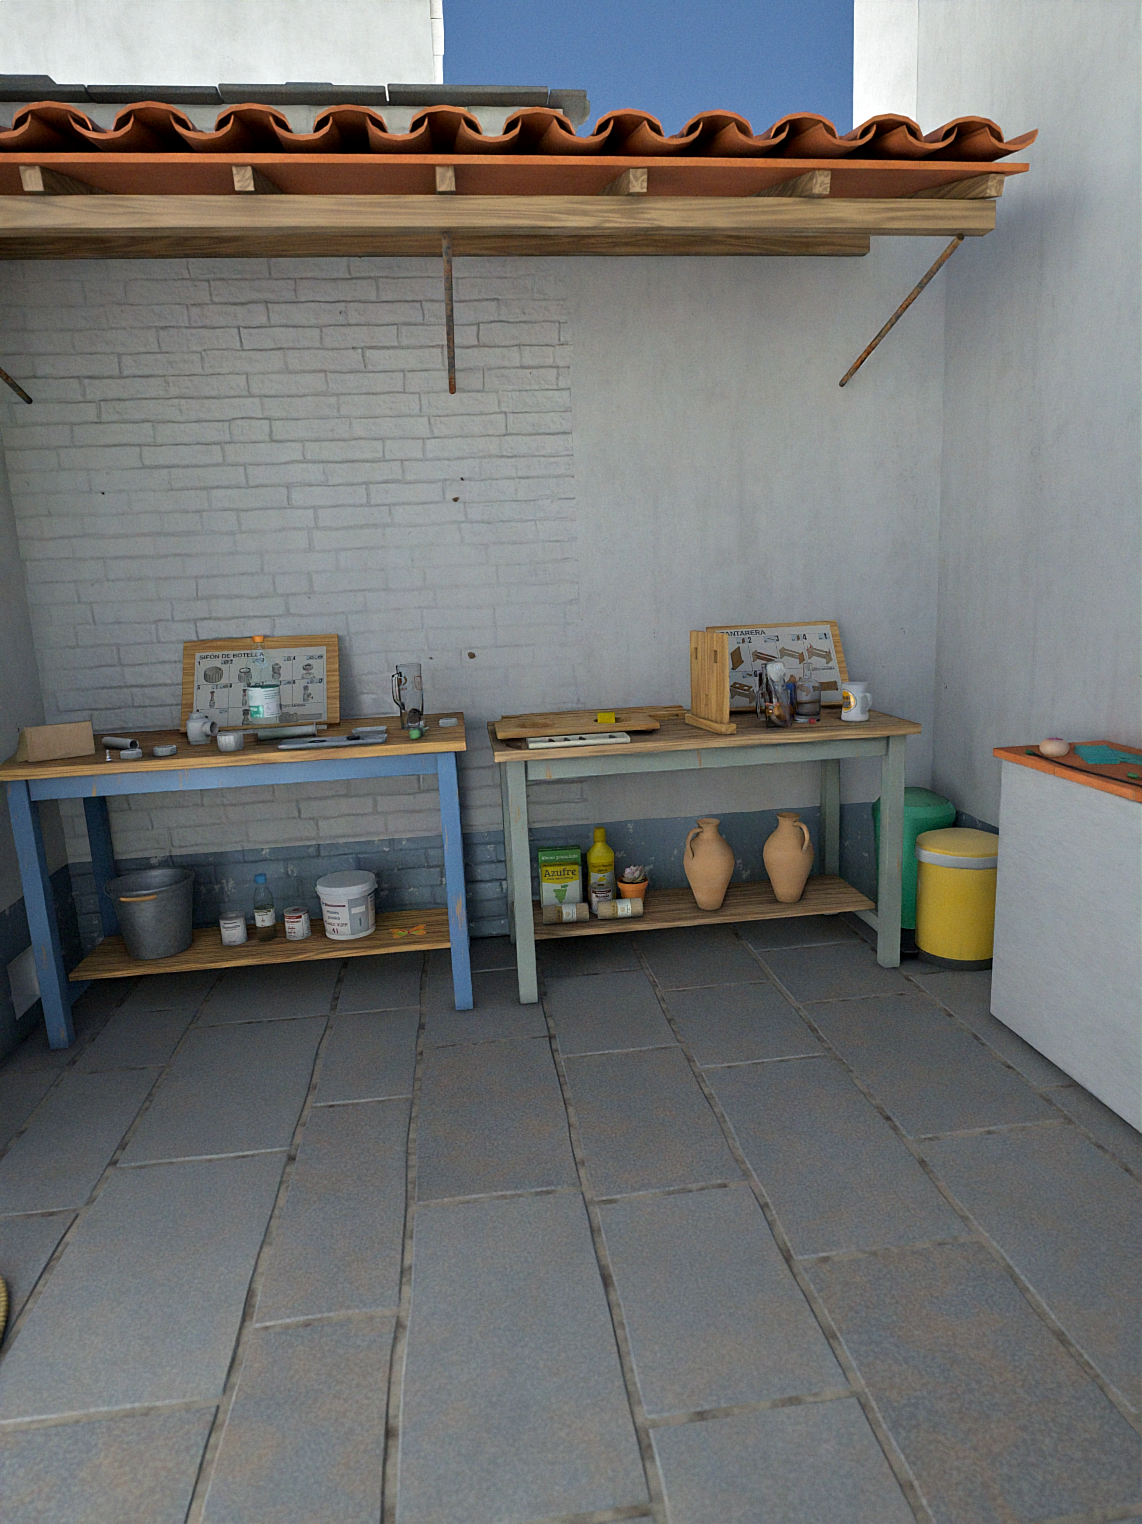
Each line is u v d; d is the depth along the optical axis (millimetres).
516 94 2941
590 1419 1485
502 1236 1914
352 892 3088
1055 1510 1305
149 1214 2026
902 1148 2143
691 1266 1805
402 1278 1814
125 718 3213
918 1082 2413
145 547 3121
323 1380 1581
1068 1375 1523
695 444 3293
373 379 3114
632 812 3520
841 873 3681
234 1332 1690
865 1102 2336
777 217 2398
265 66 6382
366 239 2984
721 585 3399
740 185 2608
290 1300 1763
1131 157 2383
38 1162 2233
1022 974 2577
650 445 3273
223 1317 1727
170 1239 1945
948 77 3186
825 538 3416
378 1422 1495
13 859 2888
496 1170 2130
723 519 3355
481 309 3116
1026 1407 1469
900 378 3342
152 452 3068
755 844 3608
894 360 3327
